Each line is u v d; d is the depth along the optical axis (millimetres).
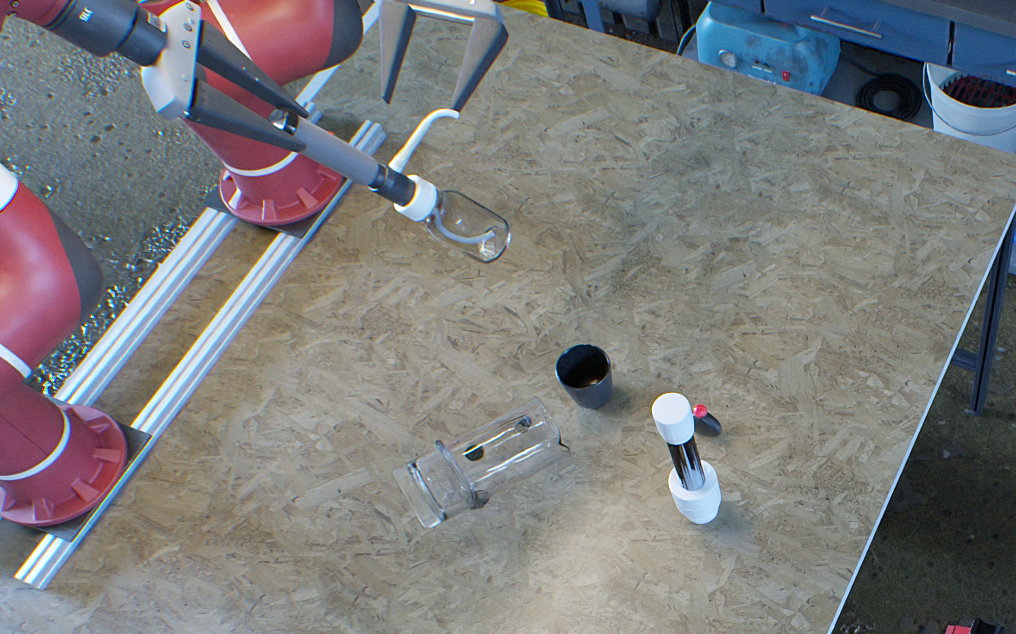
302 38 1656
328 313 1908
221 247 1966
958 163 2040
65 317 1487
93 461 1721
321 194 1955
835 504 1756
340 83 2125
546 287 1929
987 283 2971
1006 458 2753
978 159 2044
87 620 1679
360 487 1770
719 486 1769
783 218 1989
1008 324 2917
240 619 1679
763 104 2101
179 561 1718
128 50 1132
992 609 2590
